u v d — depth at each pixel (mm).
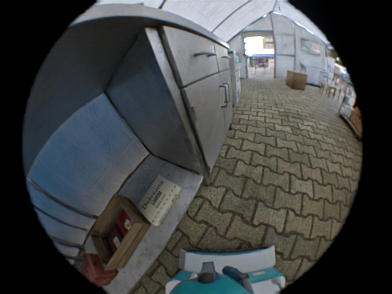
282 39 1318
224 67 458
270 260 146
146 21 75
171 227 350
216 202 539
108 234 302
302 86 1294
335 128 419
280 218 325
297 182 409
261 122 962
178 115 240
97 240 226
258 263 158
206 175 524
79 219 375
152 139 524
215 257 239
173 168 620
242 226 386
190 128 292
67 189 338
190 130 294
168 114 279
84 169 495
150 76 195
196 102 268
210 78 320
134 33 95
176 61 165
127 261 209
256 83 2321
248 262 179
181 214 390
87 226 428
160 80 179
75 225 315
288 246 186
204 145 377
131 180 638
